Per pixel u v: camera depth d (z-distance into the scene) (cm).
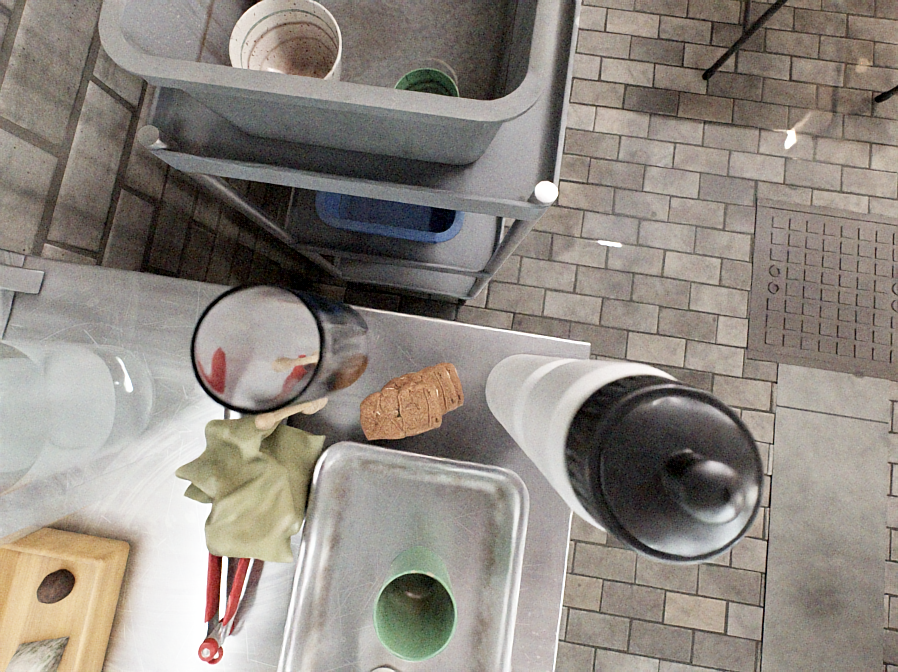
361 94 26.7
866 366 119.7
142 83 51.5
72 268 35.9
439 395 31.8
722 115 129.7
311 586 31.2
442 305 123.7
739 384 119.5
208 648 29.2
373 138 35.4
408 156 38.7
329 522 32.5
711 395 12.4
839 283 122.6
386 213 75.0
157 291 35.6
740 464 11.7
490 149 39.8
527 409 18.6
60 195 43.4
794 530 114.2
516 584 30.2
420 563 28.0
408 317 34.9
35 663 29.7
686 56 132.5
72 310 35.5
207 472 28.4
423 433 33.7
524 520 30.7
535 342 34.5
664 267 124.3
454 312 123.6
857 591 112.0
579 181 128.1
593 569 114.0
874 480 115.5
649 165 128.3
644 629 112.0
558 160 37.3
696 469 10.5
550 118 40.1
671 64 132.4
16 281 33.5
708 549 11.6
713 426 11.9
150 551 33.0
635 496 11.7
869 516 114.3
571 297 123.5
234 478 28.4
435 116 26.7
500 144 39.9
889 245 124.0
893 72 130.5
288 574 32.6
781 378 119.3
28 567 32.4
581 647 111.6
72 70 42.4
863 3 133.7
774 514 114.8
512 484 31.1
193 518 33.2
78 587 32.1
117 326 35.2
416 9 41.2
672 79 131.5
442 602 29.9
